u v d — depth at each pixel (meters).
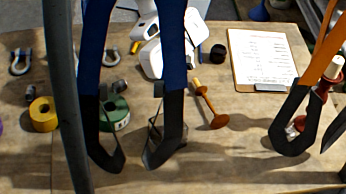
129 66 1.206
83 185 0.793
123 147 1.035
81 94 0.726
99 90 0.736
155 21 0.867
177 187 1.024
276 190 1.122
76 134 0.669
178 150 1.091
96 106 0.771
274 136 1.099
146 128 1.096
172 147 0.983
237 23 1.500
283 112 1.021
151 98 1.163
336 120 1.083
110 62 1.189
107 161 0.923
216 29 1.441
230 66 1.350
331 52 0.867
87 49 0.635
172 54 0.722
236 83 1.308
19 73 1.025
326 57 0.875
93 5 0.572
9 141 0.905
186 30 0.957
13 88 0.999
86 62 0.656
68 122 0.639
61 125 0.637
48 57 0.521
